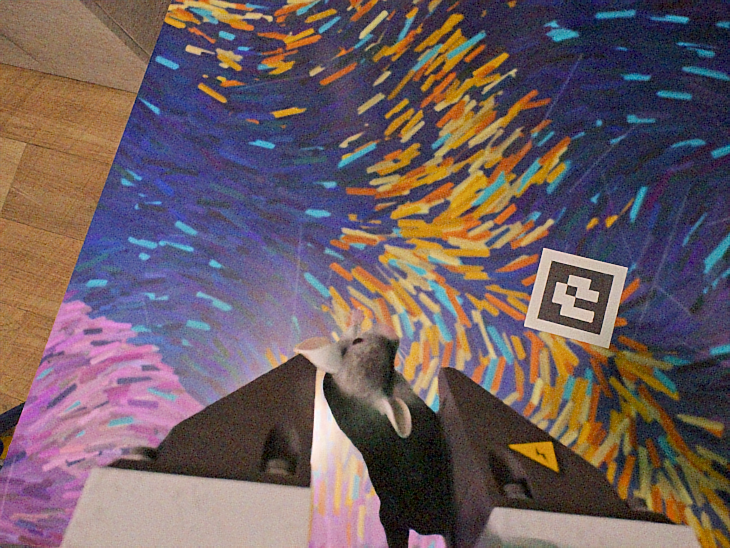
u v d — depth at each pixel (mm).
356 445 177
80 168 1512
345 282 506
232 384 508
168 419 512
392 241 505
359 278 504
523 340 472
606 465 446
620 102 491
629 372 454
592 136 490
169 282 534
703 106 478
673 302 457
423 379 480
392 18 540
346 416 175
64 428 528
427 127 516
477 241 492
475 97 513
